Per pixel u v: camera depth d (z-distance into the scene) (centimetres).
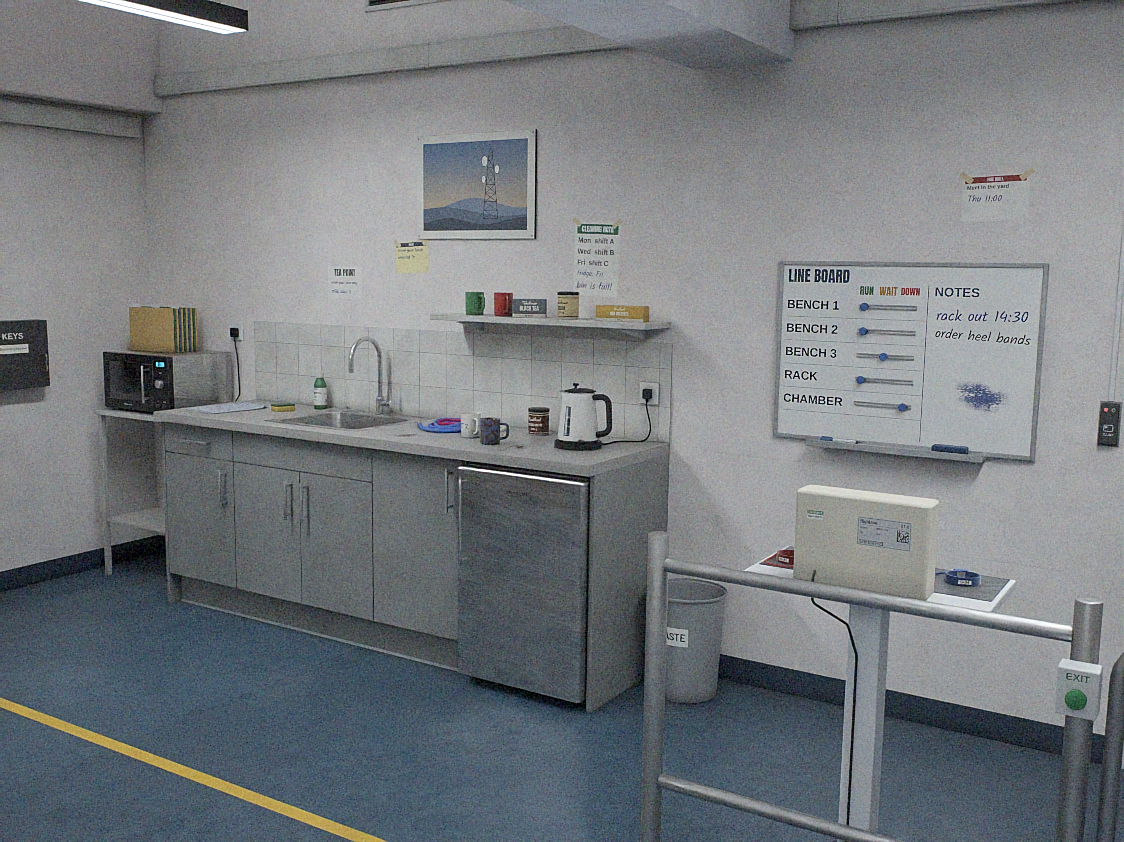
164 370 530.7
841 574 232.8
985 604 223.7
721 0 341.3
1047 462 364.1
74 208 552.8
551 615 400.8
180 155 569.5
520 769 355.6
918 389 382.2
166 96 570.3
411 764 358.1
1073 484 360.7
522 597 406.8
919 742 380.2
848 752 243.7
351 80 503.6
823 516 233.5
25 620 495.4
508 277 469.7
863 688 240.2
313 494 463.7
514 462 402.1
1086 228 350.5
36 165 534.0
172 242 580.0
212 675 432.7
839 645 409.2
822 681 413.9
